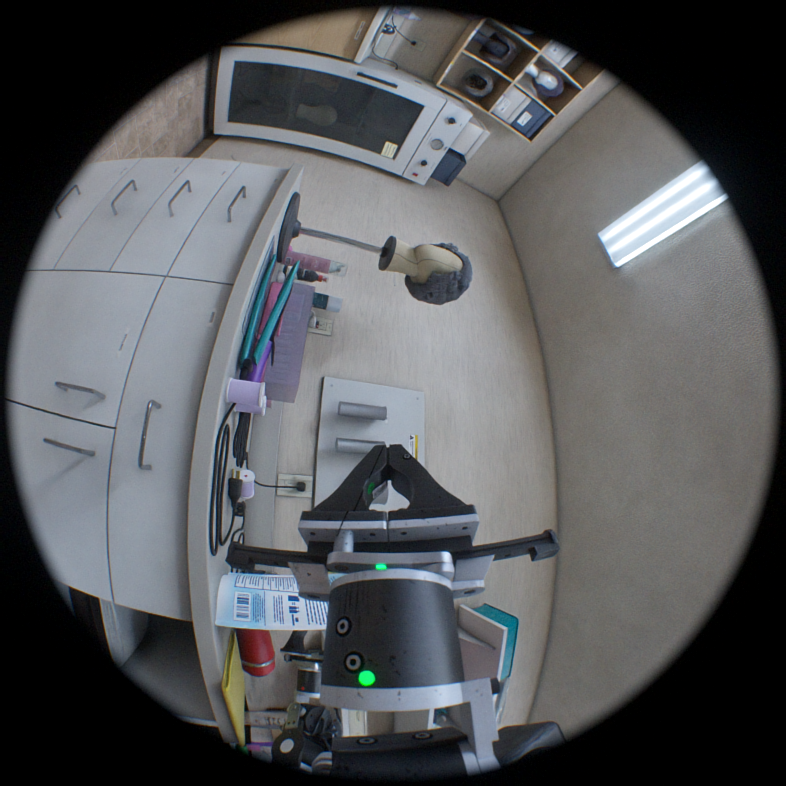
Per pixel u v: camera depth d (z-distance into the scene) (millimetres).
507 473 1172
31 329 209
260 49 522
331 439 881
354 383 969
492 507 1089
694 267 649
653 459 833
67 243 261
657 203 715
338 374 970
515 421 1281
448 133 1110
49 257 234
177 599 254
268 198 503
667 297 803
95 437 261
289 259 746
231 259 433
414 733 52
